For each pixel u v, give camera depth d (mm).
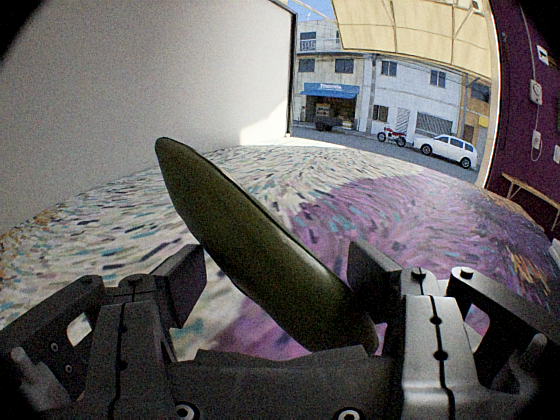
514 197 782
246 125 790
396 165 682
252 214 88
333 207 346
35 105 177
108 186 396
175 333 134
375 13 1845
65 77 218
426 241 261
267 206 338
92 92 300
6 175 152
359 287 82
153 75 419
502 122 700
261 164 555
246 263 80
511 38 338
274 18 663
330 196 386
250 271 79
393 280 61
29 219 228
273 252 80
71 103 263
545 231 600
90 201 323
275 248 81
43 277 133
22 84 117
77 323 109
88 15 171
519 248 224
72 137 299
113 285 162
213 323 149
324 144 914
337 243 256
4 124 110
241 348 131
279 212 322
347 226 294
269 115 883
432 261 221
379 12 1798
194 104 568
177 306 62
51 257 166
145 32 332
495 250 229
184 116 556
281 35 742
